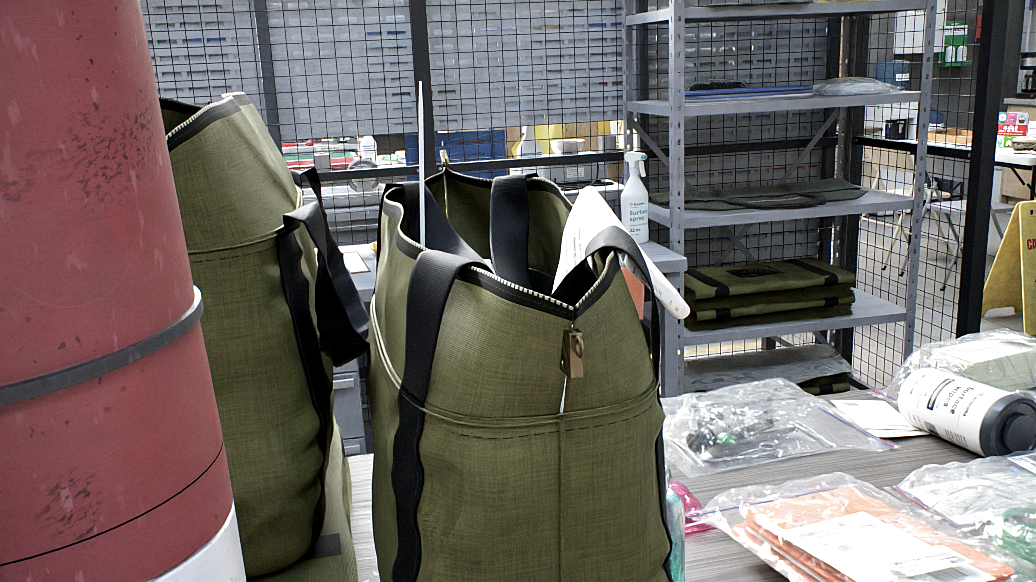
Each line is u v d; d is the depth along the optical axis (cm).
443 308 71.8
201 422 26.4
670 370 272.7
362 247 299.8
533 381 67.6
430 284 73.3
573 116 323.6
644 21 286.9
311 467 93.9
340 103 297.4
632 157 279.9
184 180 82.0
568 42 317.4
